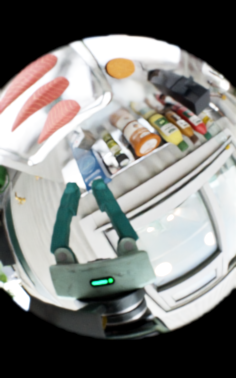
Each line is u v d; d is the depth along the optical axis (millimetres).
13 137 99
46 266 463
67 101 120
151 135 244
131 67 82
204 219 1620
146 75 112
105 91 138
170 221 3461
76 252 418
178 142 254
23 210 626
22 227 605
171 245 1734
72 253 72
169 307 190
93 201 454
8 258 494
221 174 1240
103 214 395
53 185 539
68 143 240
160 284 345
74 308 314
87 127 226
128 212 373
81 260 404
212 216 321
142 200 368
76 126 204
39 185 577
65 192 112
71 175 391
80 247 436
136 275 51
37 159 201
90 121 212
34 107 81
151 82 138
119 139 343
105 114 212
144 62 67
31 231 557
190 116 248
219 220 278
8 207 822
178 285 256
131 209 372
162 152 405
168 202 372
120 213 106
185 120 278
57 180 361
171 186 348
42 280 462
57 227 80
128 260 60
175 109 272
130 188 414
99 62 53
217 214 289
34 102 70
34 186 595
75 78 79
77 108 147
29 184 651
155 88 161
